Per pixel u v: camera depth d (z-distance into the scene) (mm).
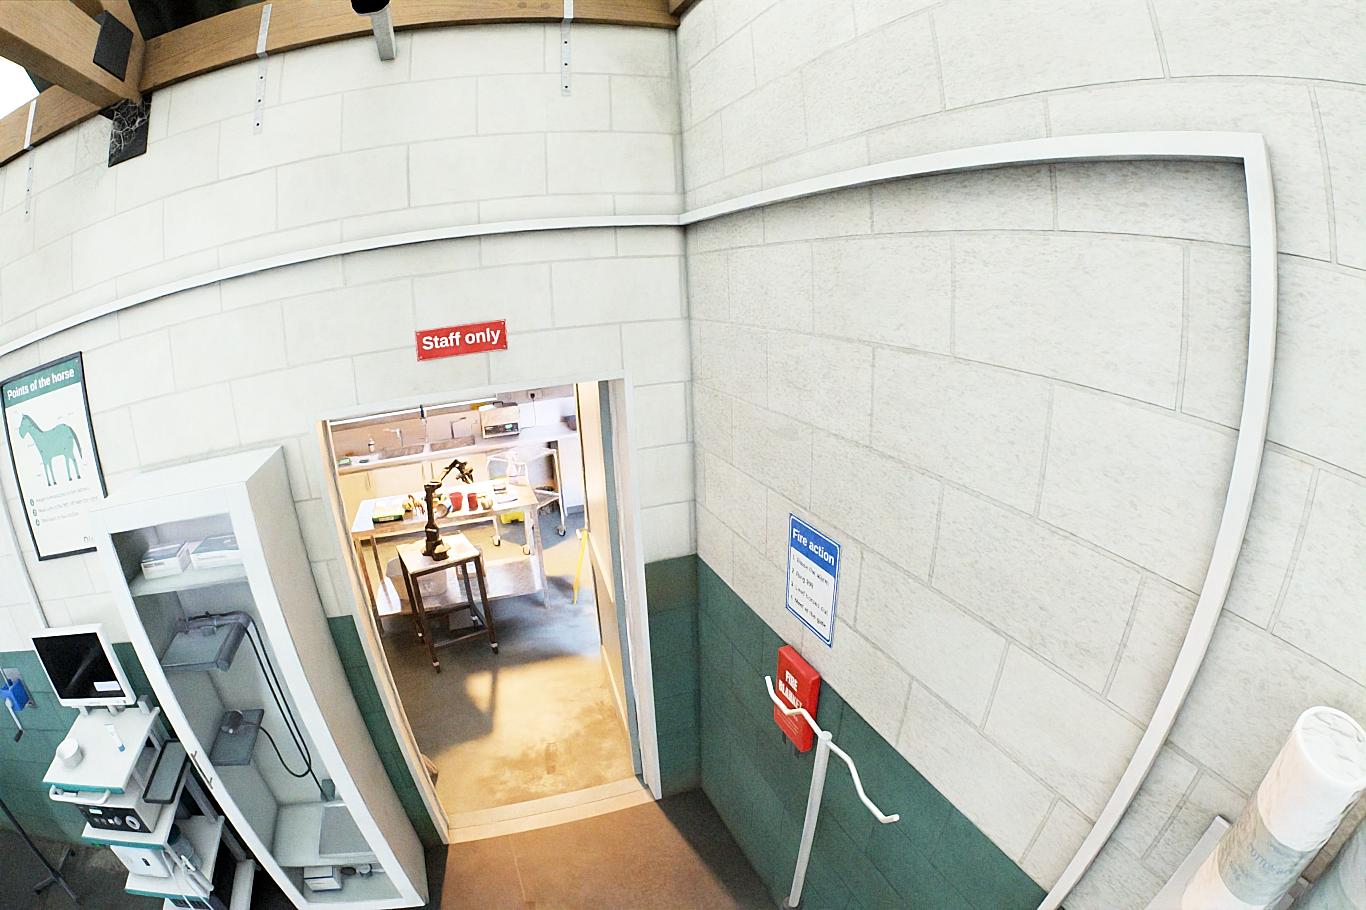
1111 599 693
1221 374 483
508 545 5722
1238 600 480
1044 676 825
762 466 1717
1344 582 320
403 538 5871
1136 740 631
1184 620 565
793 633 1675
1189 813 509
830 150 1141
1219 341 477
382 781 2015
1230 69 318
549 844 2400
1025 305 780
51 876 1211
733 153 1537
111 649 1357
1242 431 444
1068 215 657
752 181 1477
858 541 1321
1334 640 326
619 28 1635
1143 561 635
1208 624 502
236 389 1557
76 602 1427
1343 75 159
